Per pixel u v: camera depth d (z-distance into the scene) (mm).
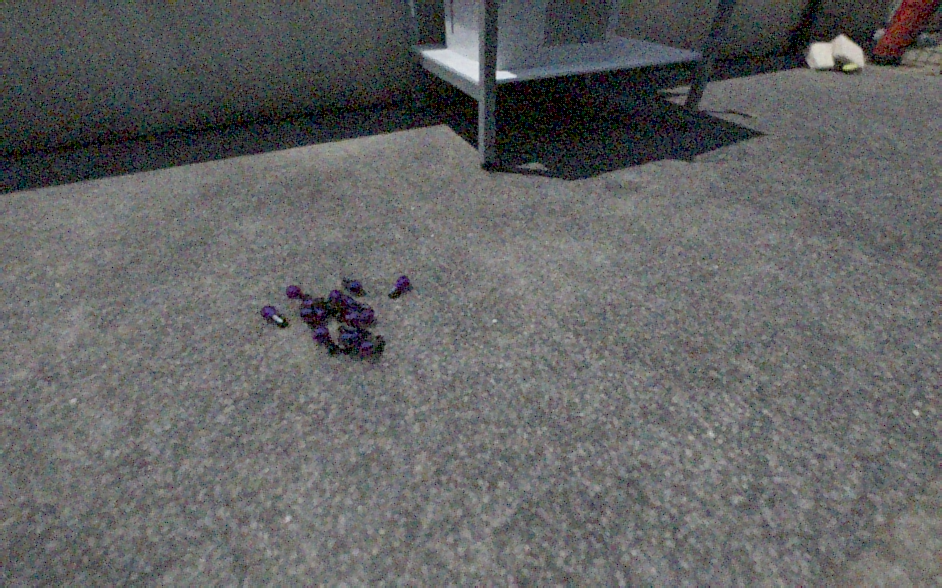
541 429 498
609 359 586
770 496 438
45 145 1191
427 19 1461
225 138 1283
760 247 817
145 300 679
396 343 608
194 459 466
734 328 637
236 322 640
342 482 447
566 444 483
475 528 412
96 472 453
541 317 654
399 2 1388
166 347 598
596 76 1965
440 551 395
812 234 857
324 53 1377
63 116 1171
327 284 716
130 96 1212
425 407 522
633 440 488
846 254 800
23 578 376
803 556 394
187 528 410
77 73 1130
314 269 750
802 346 608
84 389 540
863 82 1931
